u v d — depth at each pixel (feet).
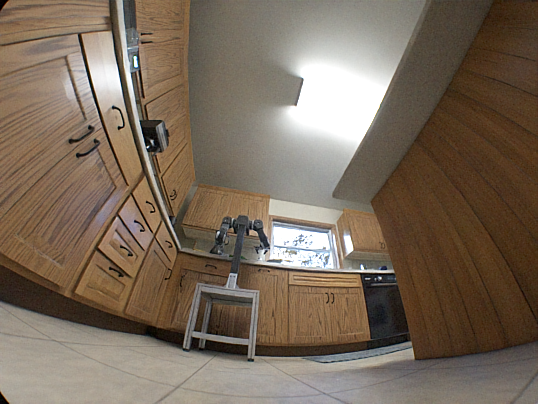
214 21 4.458
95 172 1.792
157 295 4.042
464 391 0.436
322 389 1.060
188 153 7.341
